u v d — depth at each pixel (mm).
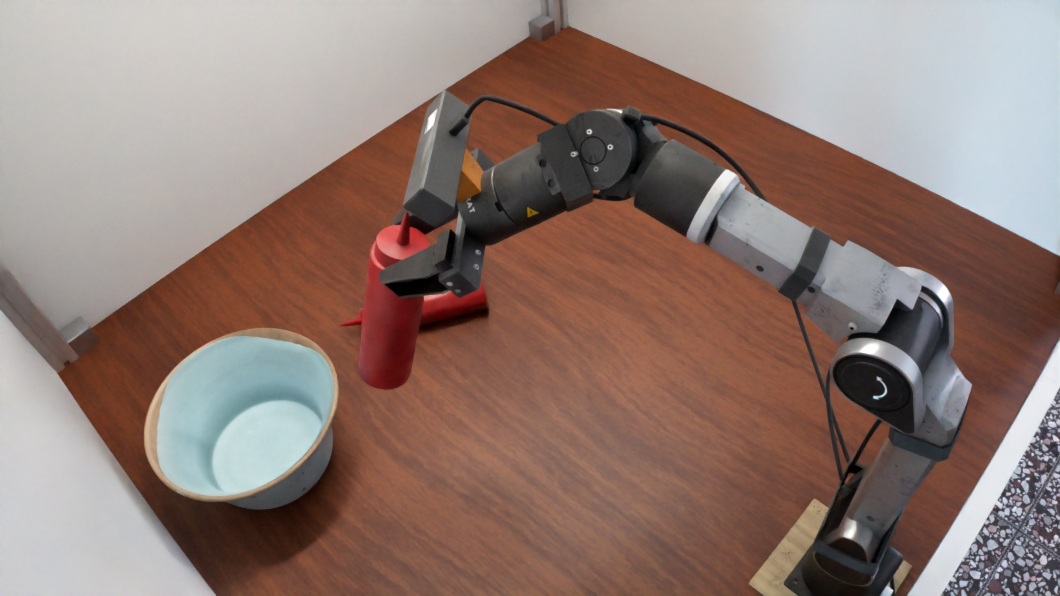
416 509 943
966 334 1037
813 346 1047
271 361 995
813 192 1237
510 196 605
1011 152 1073
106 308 1180
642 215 1233
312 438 998
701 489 929
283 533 934
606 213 1242
